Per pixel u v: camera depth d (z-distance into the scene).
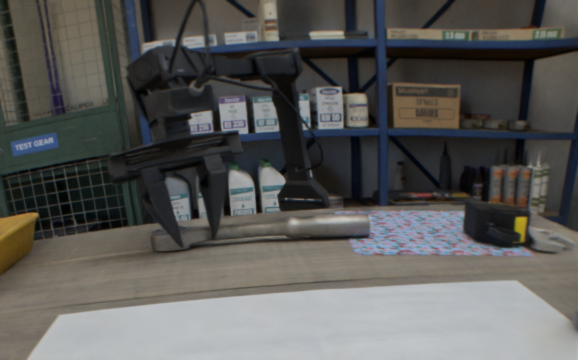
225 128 1.675
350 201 2.137
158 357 0.310
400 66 1.887
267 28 1.480
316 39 1.472
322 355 0.294
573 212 2.196
